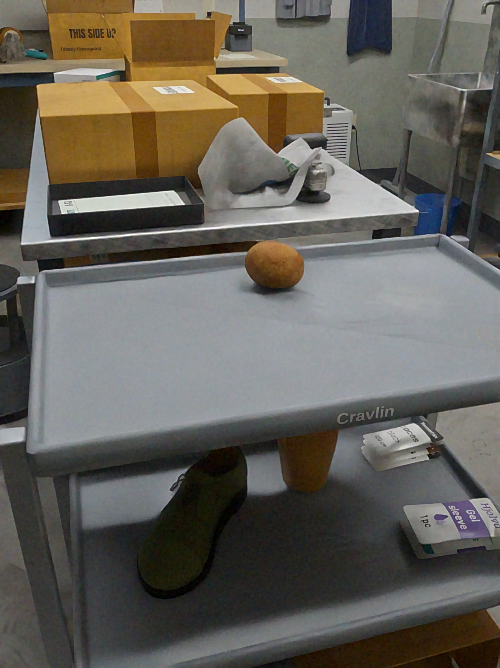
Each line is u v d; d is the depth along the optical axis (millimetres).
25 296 885
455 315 846
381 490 1057
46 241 993
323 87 4104
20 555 1568
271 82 1567
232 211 1128
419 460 1113
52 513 1692
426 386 656
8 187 3383
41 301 827
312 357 748
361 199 1195
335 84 4116
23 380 2018
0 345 2069
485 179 2889
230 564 920
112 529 978
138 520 995
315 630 803
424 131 3219
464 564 923
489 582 895
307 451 1000
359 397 638
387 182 4111
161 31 1715
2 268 2073
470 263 979
